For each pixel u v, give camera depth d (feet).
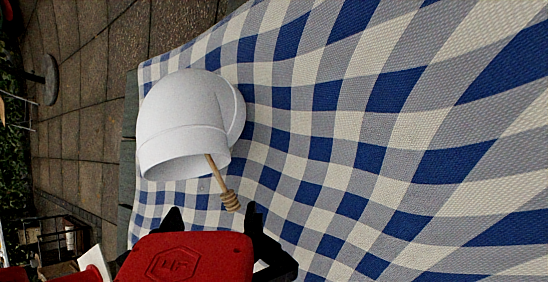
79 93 5.812
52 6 5.591
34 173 10.758
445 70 0.485
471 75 0.472
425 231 0.548
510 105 0.459
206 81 0.618
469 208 0.500
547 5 0.438
